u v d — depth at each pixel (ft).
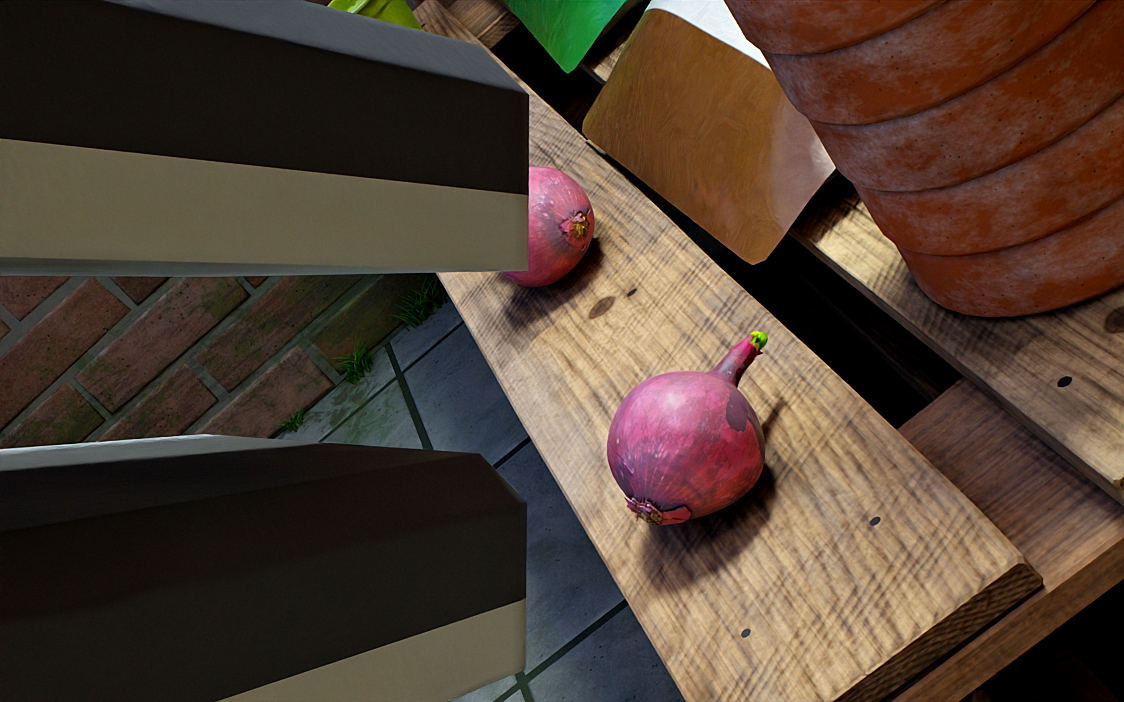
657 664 3.933
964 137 2.154
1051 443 2.216
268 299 6.133
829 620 2.211
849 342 4.285
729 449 2.395
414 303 6.222
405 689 0.198
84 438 6.284
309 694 0.181
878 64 2.124
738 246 2.968
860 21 2.080
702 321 2.946
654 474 2.416
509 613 0.220
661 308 3.076
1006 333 2.365
